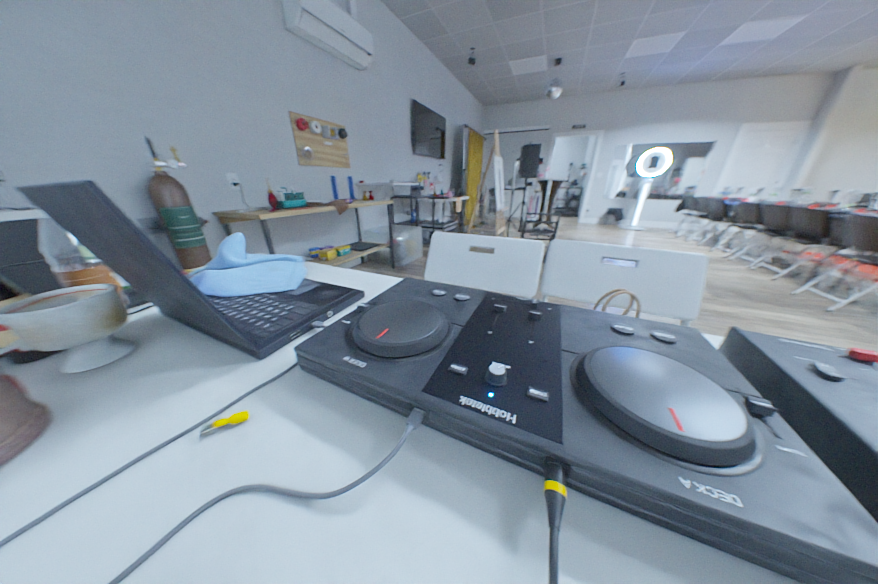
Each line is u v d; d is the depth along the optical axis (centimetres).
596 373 22.7
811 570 12.8
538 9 282.7
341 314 44.7
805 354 25.7
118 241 24.1
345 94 250.9
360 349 28.6
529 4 274.7
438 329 29.9
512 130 639.4
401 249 305.8
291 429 23.6
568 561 15.1
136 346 35.5
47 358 32.7
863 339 158.5
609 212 600.9
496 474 19.9
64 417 24.2
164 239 148.5
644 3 268.0
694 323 179.6
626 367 23.4
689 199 473.3
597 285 77.6
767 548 13.5
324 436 22.9
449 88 457.6
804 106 429.5
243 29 164.0
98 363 31.3
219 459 20.8
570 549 15.6
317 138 229.9
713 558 15.0
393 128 331.1
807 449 17.2
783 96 436.0
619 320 34.6
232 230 181.6
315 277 62.5
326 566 14.9
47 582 13.6
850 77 380.2
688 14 282.6
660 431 17.4
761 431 18.7
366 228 318.1
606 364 23.8
